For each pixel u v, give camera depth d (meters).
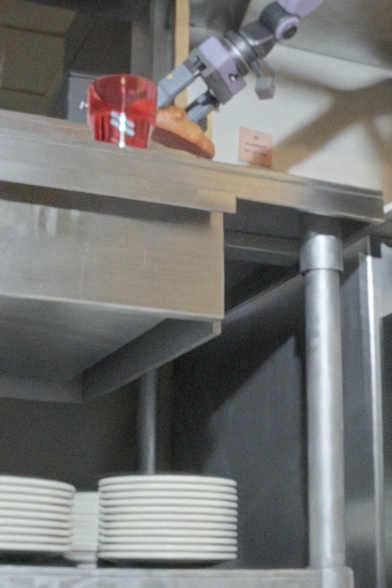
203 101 1.521
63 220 1.025
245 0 1.898
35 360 1.377
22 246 1.001
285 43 2.139
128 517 1.121
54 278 1.006
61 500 1.086
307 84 2.151
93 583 0.988
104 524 1.148
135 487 1.126
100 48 2.476
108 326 1.183
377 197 1.176
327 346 1.158
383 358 1.190
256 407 1.495
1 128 1.015
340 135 2.151
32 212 1.014
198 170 1.091
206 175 1.093
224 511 1.144
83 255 1.024
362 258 1.253
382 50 2.159
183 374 1.790
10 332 1.217
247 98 2.082
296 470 1.355
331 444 1.129
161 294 1.047
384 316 1.198
